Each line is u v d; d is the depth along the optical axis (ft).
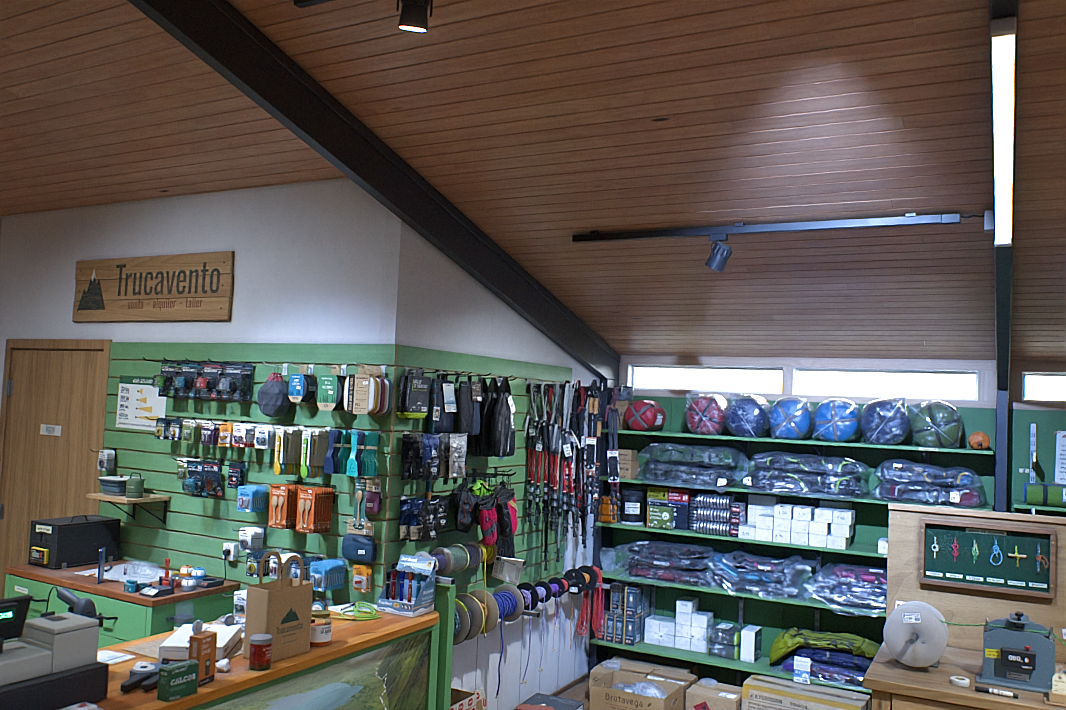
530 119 11.433
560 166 12.473
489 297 15.669
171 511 15.267
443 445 13.824
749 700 16.622
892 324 15.927
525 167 12.673
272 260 14.585
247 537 13.815
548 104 11.025
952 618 11.920
